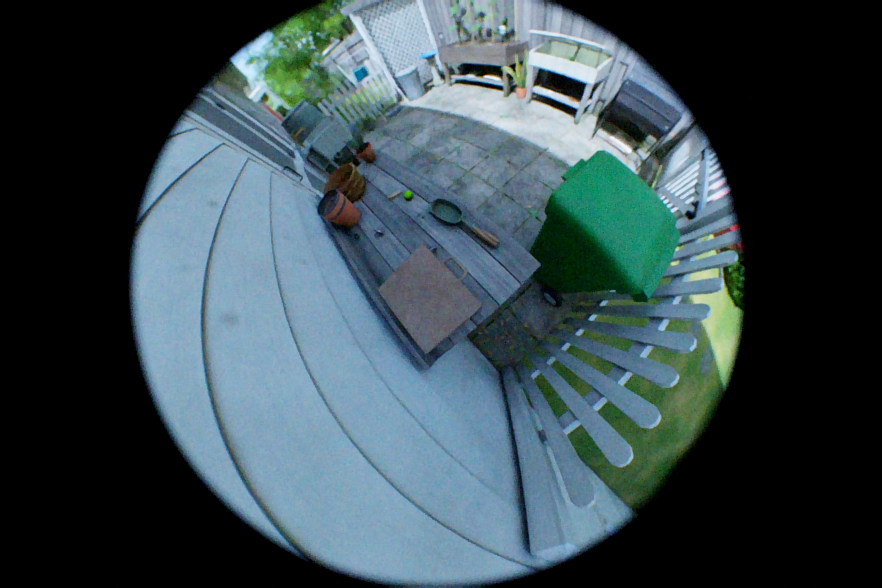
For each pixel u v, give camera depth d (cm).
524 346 113.3
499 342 119.7
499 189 133.9
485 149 143.0
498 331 121.1
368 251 66.1
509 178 131.8
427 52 130.9
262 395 11.7
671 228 23.9
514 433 46.9
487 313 49.0
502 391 84.5
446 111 169.7
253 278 20.8
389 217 65.1
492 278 49.8
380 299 52.4
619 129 90.8
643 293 29.6
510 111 139.3
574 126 111.6
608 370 86.0
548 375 68.4
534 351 104.6
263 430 8.8
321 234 58.5
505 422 54.4
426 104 186.4
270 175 47.7
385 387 30.5
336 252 58.9
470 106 159.1
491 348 120.9
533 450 33.2
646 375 22.7
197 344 7.3
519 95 132.4
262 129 88.0
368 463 14.6
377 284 59.5
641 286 28.8
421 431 26.6
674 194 40.2
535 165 124.7
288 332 21.5
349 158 207.6
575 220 39.1
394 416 25.9
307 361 21.6
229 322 13.1
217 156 19.7
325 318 32.0
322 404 17.6
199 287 10.1
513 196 129.1
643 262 28.3
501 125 140.7
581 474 16.8
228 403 7.5
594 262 42.3
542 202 120.4
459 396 49.0
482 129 147.8
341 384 23.5
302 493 6.3
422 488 15.4
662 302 31.6
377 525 7.1
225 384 8.5
